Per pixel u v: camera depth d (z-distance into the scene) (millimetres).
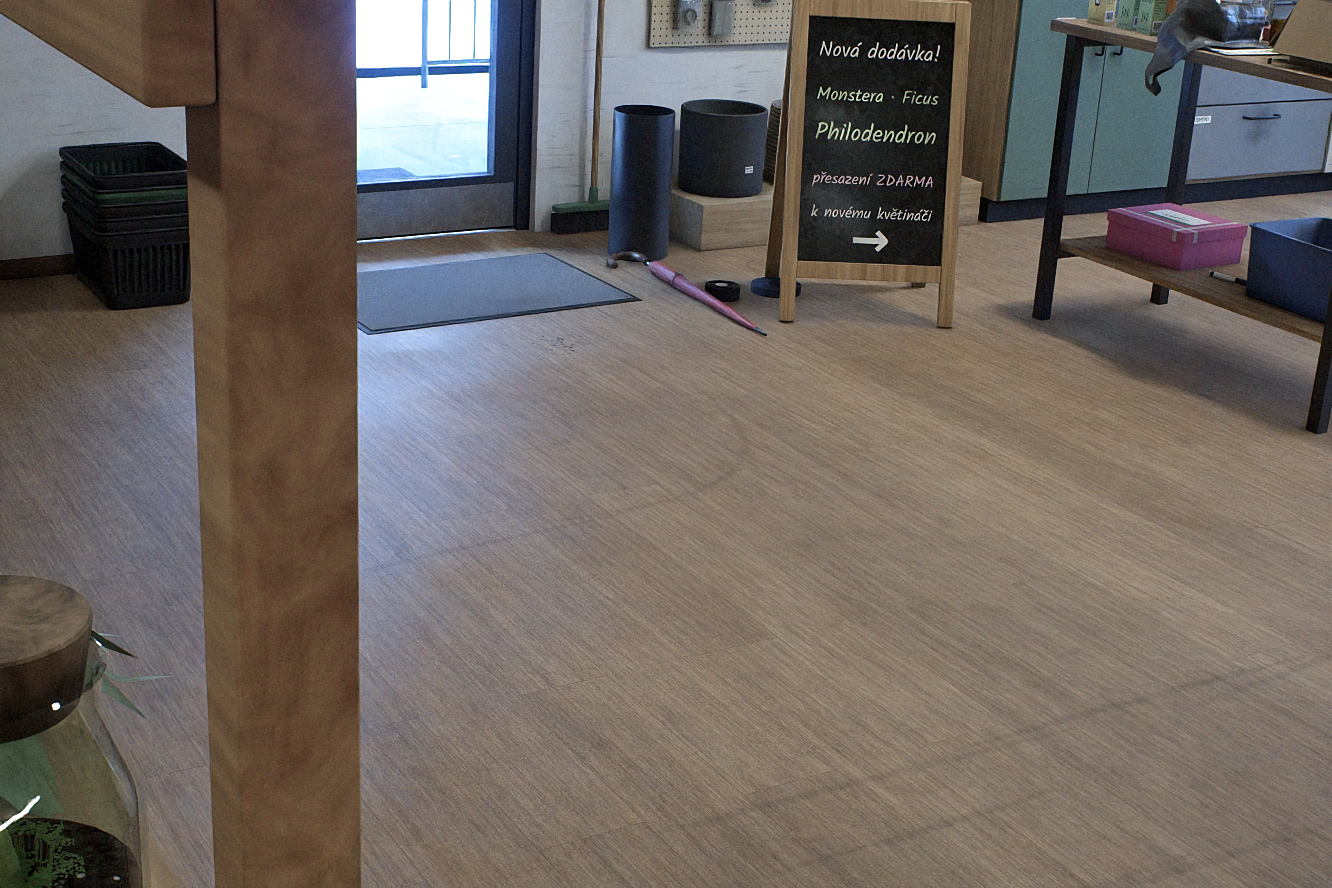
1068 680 3402
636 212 5977
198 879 2662
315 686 514
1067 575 3851
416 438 4401
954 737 3179
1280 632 3644
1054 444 4604
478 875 2712
